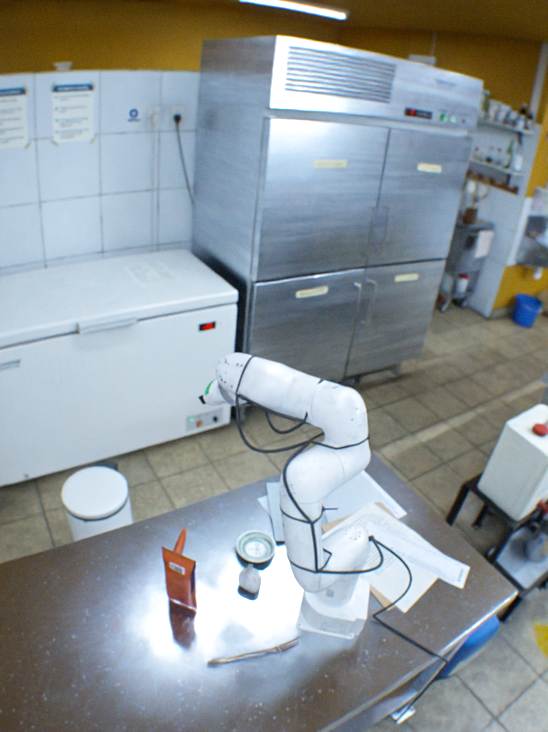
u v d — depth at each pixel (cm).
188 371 249.6
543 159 380.3
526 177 384.1
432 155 250.5
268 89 190.3
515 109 372.9
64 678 84.1
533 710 154.5
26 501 225.2
